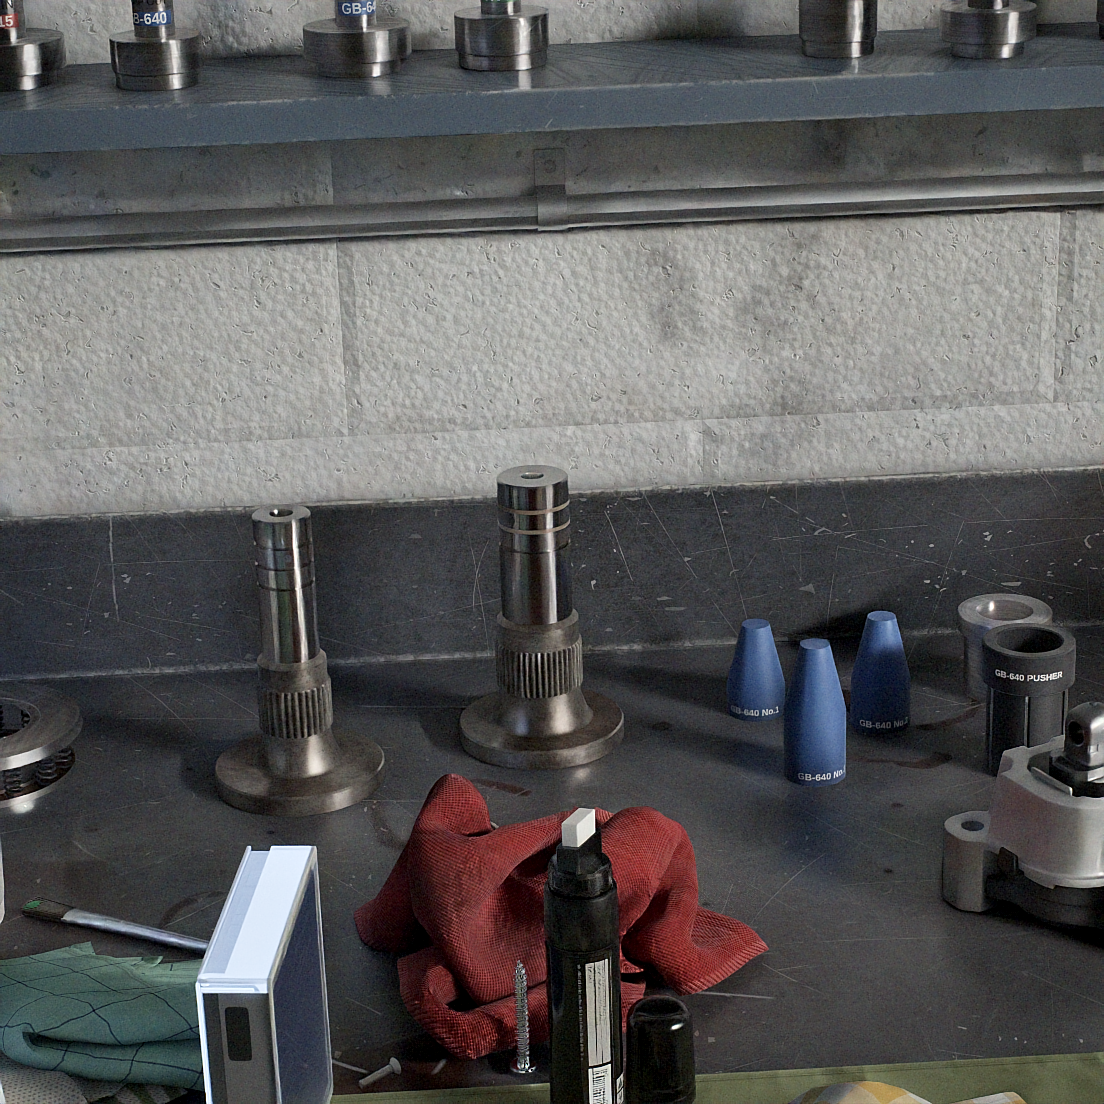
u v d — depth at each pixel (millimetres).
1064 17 1418
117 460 1479
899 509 1504
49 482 1482
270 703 1342
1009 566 1520
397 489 1494
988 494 1504
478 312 1459
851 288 1466
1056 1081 1075
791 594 1519
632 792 1347
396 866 1188
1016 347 1483
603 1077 1023
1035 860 1176
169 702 1476
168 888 1264
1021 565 1520
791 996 1148
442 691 1478
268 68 1362
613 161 1433
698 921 1185
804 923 1210
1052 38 1368
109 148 1282
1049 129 1440
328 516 1488
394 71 1335
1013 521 1510
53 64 1326
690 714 1437
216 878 1272
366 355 1465
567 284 1456
